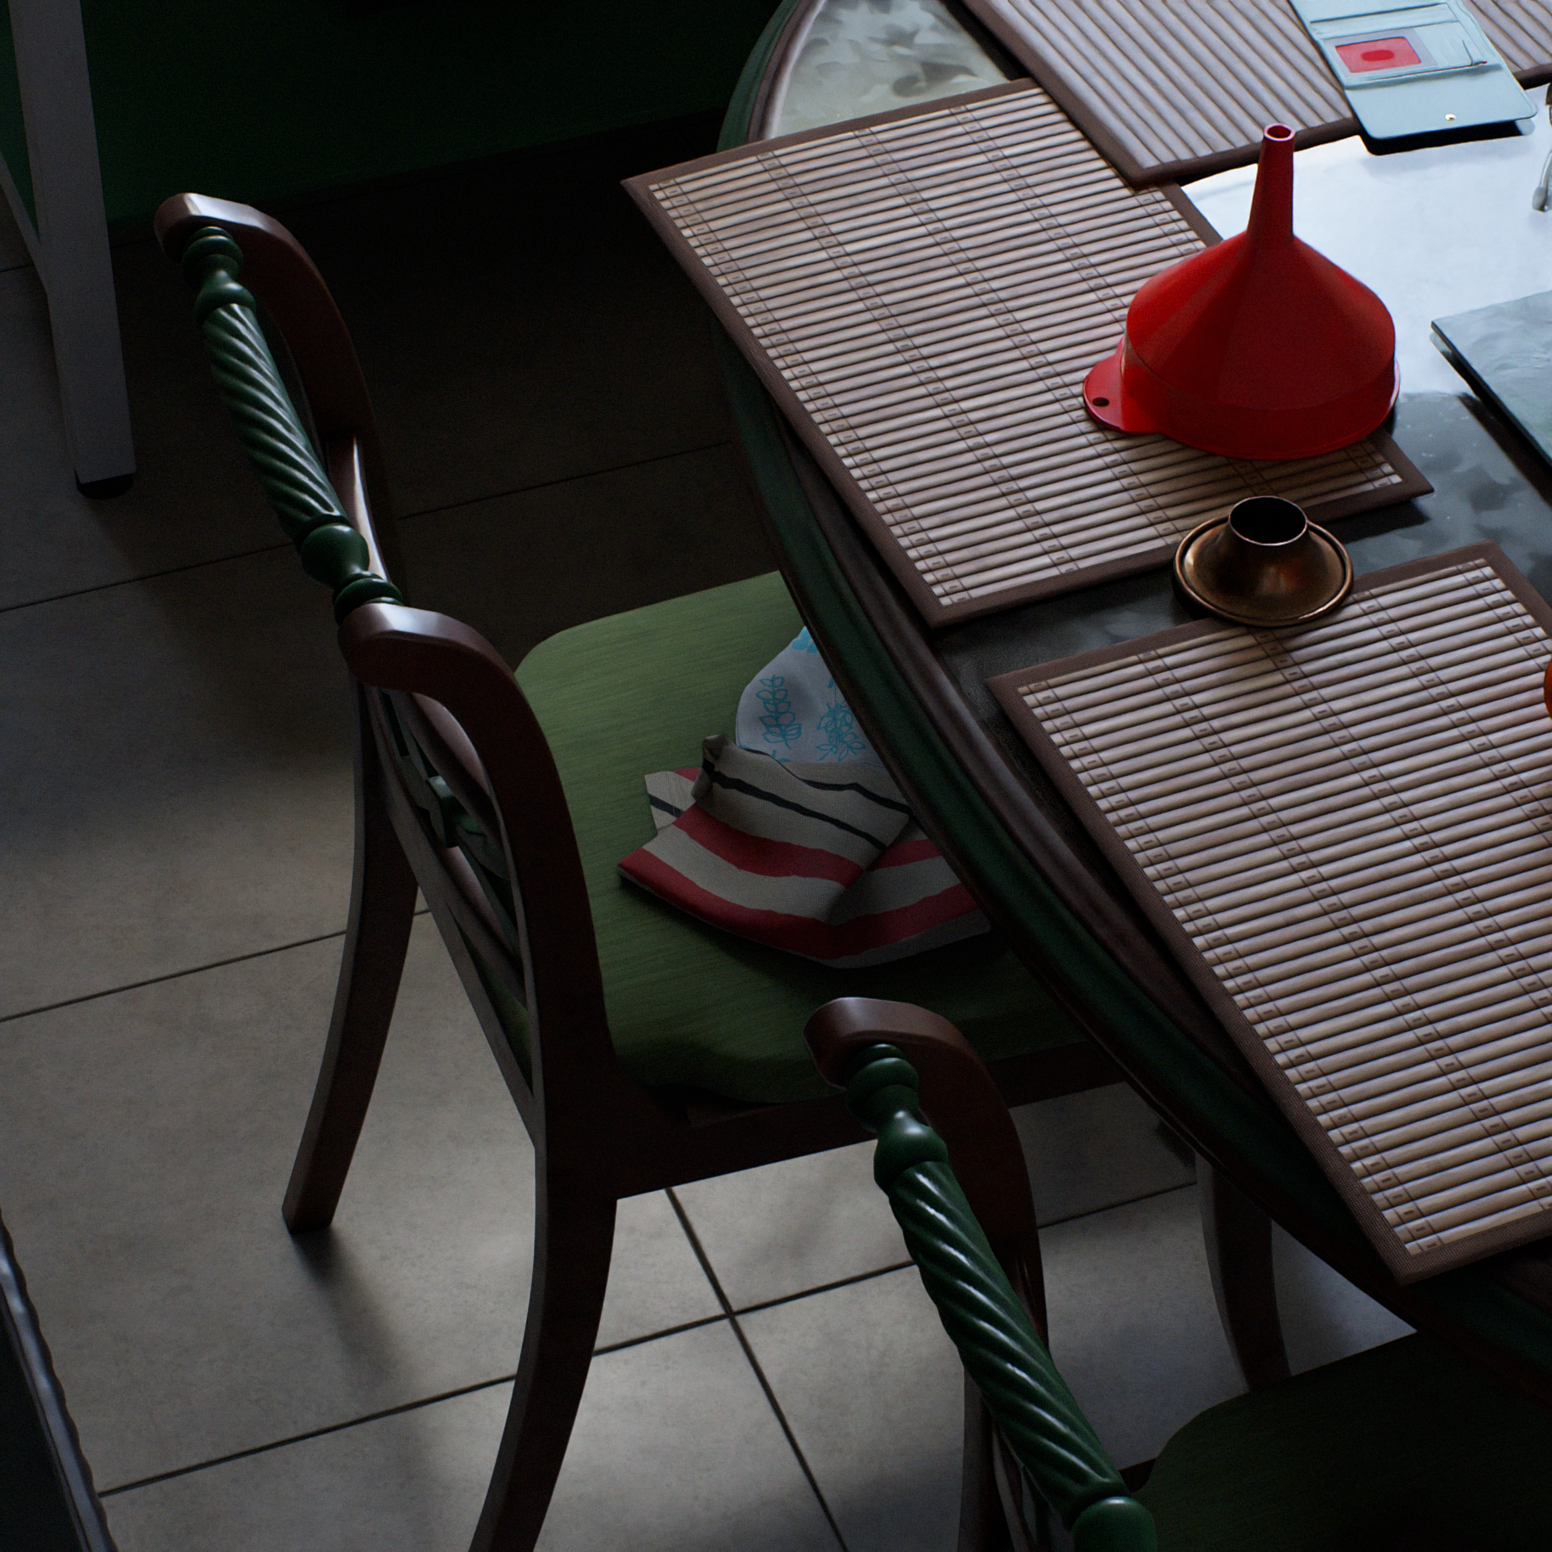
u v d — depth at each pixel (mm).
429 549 3648
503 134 3666
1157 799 2299
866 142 2729
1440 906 2242
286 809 3421
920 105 2758
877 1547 2908
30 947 3311
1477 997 2195
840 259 2641
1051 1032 2621
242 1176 3145
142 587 3613
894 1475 2951
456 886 2568
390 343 3851
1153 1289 3069
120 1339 3036
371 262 3937
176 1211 3120
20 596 3604
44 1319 3048
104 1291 3067
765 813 2678
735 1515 2927
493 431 3762
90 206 3507
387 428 3765
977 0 2844
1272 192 2466
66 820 3411
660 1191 3135
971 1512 2354
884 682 2402
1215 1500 2347
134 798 3430
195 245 2527
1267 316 2487
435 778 2532
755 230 2663
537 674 2832
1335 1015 2186
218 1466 2956
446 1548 2907
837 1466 2957
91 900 3348
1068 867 2278
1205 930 2229
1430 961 2213
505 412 3781
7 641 3564
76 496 3698
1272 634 2394
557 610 3593
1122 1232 3107
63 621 3582
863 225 2666
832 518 2486
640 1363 3021
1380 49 2798
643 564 3635
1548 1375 2063
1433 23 2818
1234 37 2814
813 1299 3063
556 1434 2728
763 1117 2604
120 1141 3169
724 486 3708
